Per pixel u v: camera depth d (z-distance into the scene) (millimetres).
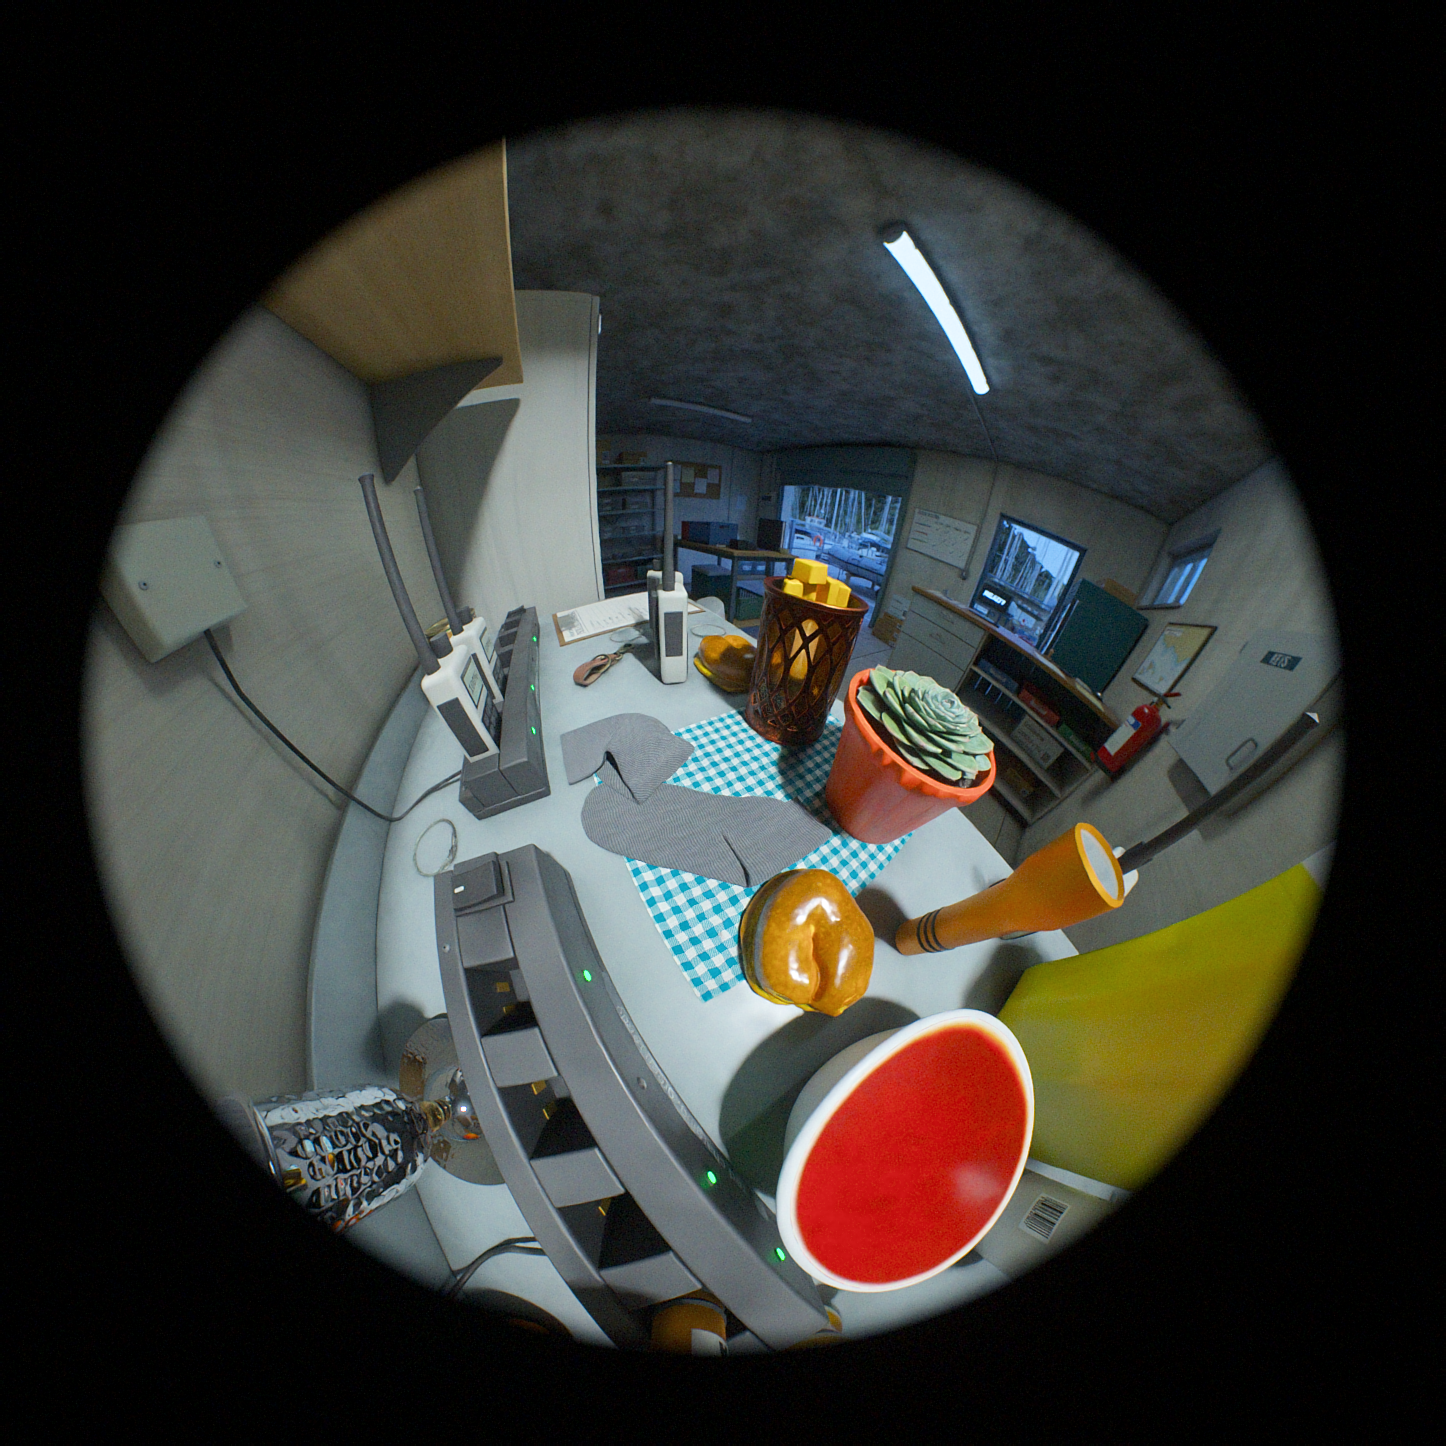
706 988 126
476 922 91
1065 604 915
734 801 237
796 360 726
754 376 1004
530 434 300
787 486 3355
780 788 253
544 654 428
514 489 377
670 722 313
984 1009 76
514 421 257
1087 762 612
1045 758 912
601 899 168
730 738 297
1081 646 791
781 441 2528
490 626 564
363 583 150
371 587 168
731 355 757
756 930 142
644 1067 69
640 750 265
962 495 1425
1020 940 107
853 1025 98
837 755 215
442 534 339
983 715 1283
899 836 187
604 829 209
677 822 218
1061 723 766
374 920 87
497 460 304
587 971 102
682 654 334
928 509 1838
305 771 70
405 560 244
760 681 267
